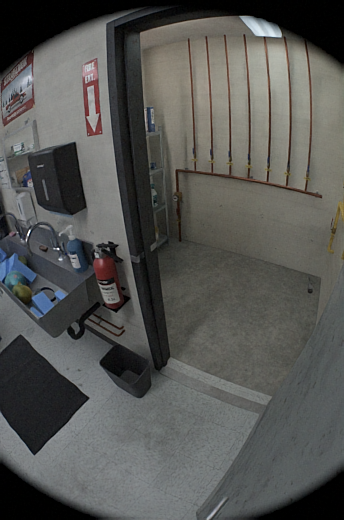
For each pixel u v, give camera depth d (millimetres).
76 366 1709
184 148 2469
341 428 185
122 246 1103
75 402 1436
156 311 1360
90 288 1522
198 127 2238
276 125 1820
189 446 1192
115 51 549
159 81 2072
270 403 1080
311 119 1545
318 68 1201
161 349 1572
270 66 1449
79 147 898
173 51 1750
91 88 688
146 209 1047
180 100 2128
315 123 1592
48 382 1552
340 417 208
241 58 1524
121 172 861
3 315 2148
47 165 872
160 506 818
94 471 1004
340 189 1807
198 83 1912
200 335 1951
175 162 2630
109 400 1480
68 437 1195
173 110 2240
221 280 2502
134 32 553
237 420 1318
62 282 1423
